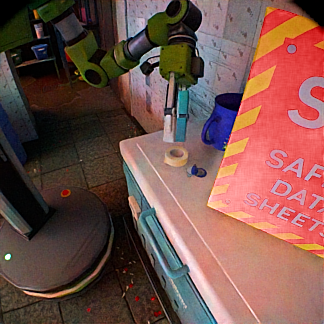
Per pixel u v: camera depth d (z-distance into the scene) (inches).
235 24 24.44
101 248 30.41
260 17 20.82
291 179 9.77
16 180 25.74
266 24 6.27
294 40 6.13
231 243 12.69
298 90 7.15
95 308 32.71
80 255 29.35
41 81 108.62
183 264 13.20
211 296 10.66
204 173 17.11
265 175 10.46
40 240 30.69
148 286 35.85
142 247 29.13
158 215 15.09
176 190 15.74
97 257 29.54
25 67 115.29
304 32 5.75
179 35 14.65
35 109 83.30
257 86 7.90
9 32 12.15
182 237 13.02
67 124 74.28
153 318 32.08
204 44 31.22
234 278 11.12
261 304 10.08
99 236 31.78
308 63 6.36
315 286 10.60
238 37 24.91
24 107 58.22
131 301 33.90
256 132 9.23
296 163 9.10
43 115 79.34
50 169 56.70
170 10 14.39
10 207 25.94
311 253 12.14
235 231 13.32
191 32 15.12
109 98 91.08
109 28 72.41
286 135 8.54
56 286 26.03
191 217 14.01
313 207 10.03
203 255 12.19
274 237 13.02
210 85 33.59
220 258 11.97
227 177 11.94
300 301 10.06
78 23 18.07
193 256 12.15
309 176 9.12
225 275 11.34
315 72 6.41
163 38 16.50
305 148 8.42
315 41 5.73
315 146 8.11
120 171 56.98
